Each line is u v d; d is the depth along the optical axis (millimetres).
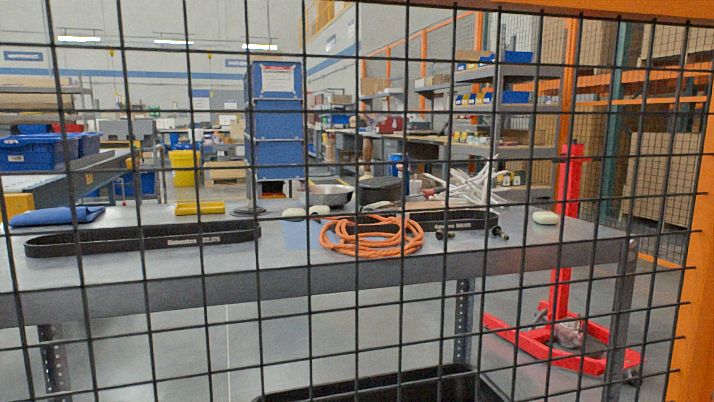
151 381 426
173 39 15637
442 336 509
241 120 9542
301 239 815
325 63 12684
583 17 482
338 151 8697
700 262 595
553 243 528
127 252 737
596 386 591
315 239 815
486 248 503
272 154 4196
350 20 10105
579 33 485
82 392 411
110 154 3769
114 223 942
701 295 596
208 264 676
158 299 623
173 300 629
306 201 436
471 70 3918
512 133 4038
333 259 700
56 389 1174
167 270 649
